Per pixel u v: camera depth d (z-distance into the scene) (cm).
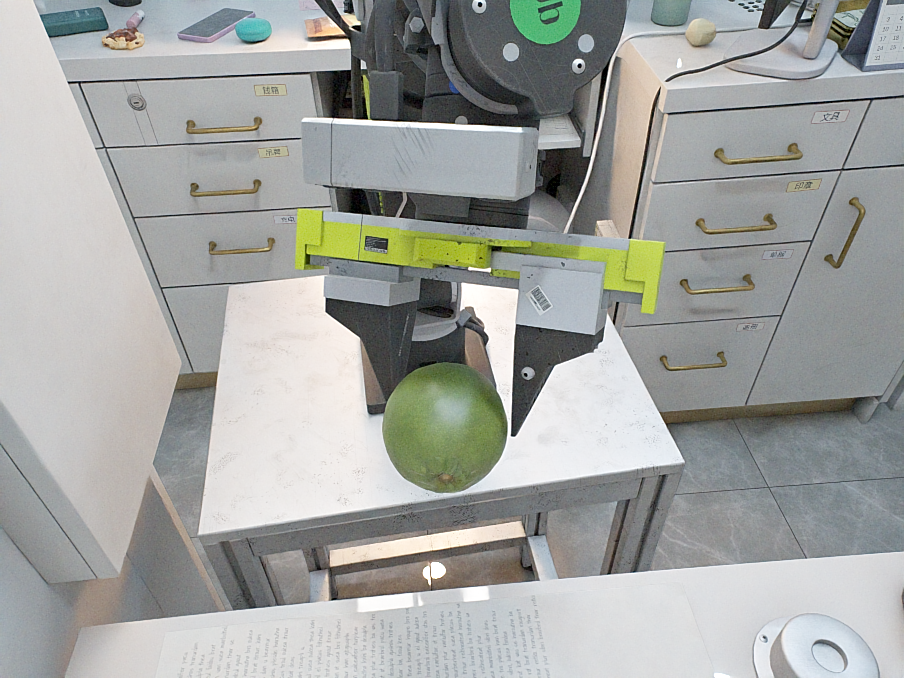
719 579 62.0
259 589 71.2
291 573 148.1
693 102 113.0
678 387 160.3
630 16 136.4
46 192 50.9
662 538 152.4
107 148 137.1
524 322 32.0
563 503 70.1
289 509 65.2
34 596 56.0
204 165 140.8
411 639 58.5
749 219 129.9
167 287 160.8
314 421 73.2
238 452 70.4
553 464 68.4
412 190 26.1
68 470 50.9
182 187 143.7
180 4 147.0
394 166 26.0
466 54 25.2
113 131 134.7
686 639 58.2
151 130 135.1
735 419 177.1
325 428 72.4
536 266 31.6
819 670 52.8
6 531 52.4
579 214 171.6
